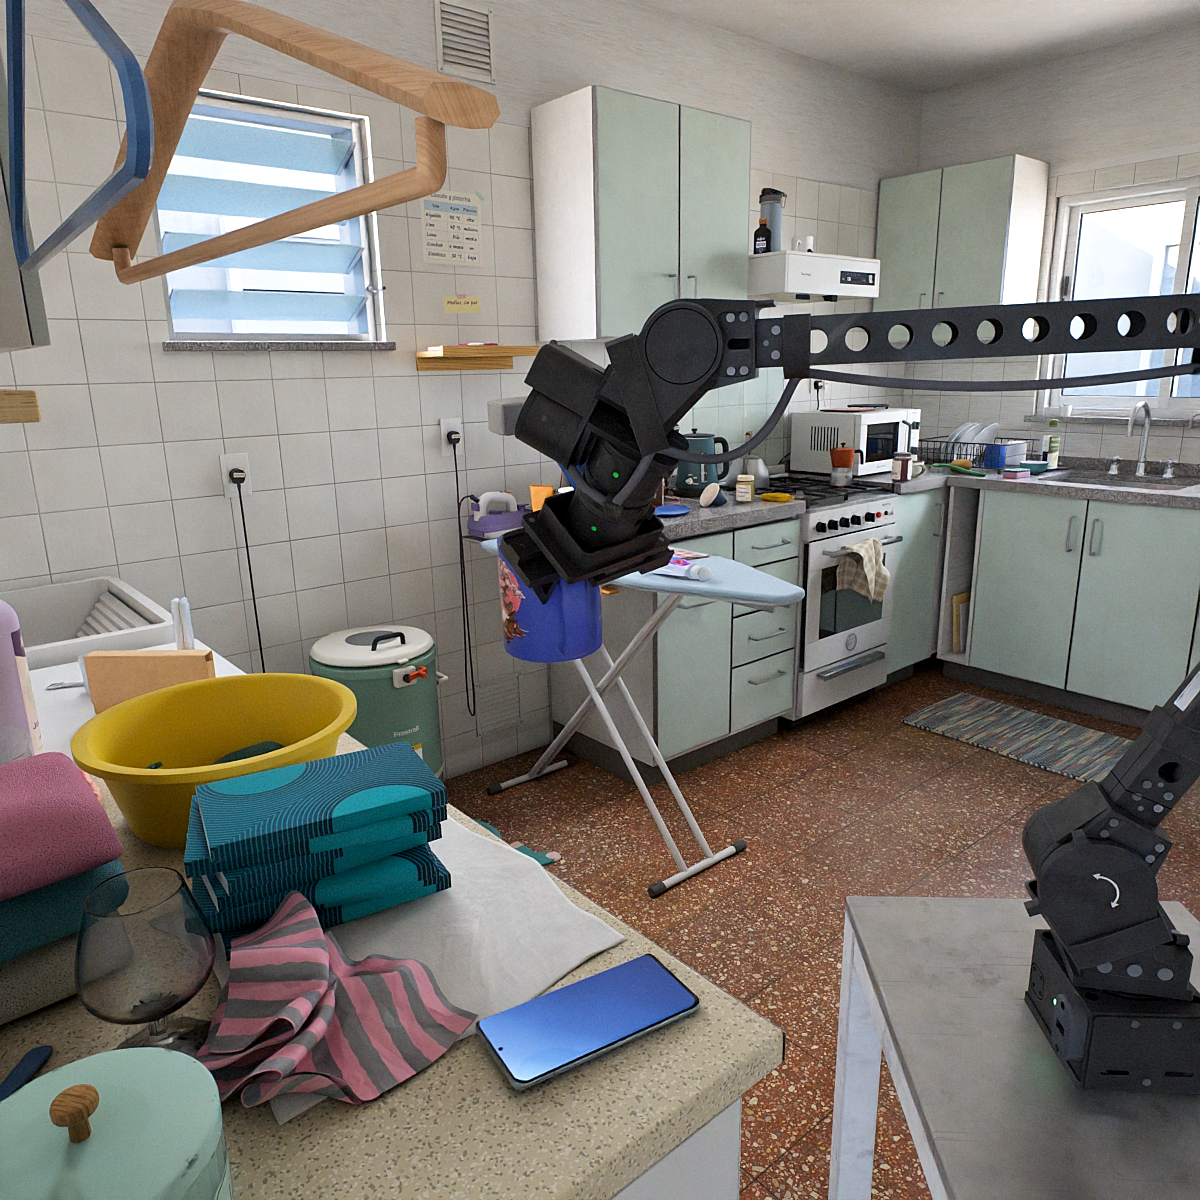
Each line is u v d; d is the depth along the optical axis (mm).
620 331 2764
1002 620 3635
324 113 2425
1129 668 3294
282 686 1144
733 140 2922
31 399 566
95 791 1057
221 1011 667
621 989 705
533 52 2761
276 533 2520
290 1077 582
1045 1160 581
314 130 2594
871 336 581
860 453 3458
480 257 2771
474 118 277
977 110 3905
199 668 1374
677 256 2858
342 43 303
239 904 750
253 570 2497
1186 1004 625
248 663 2537
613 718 3011
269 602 2543
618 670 2599
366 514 2686
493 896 847
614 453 622
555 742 2865
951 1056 669
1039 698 3646
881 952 789
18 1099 482
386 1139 582
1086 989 642
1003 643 3650
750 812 2795
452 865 901
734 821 2742
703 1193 638
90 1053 661
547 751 2910
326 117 2446
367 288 2605
